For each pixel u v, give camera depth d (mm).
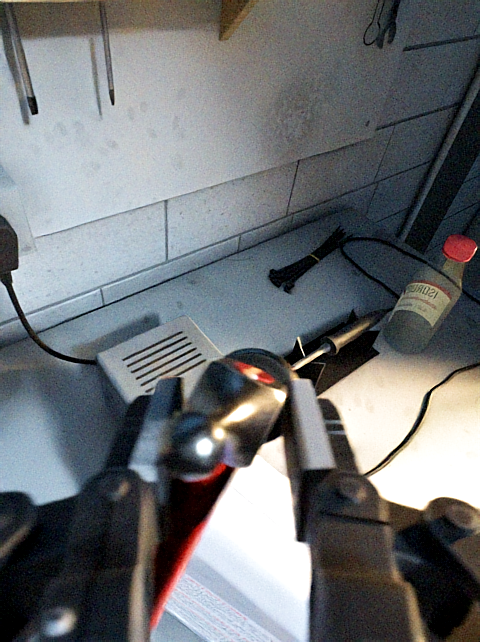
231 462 99
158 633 360
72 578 61
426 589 77
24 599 76
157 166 505
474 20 759
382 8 572
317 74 573
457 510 77
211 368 103
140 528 74
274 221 767
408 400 550
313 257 718
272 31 488
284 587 202
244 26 463
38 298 547
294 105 582
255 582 204
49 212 456
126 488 82
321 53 555
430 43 728
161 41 418
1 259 377
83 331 563
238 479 215
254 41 482
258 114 552
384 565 69
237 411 92
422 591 77
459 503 81
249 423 94
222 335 587
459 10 715
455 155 1056
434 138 942
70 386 506
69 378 513
